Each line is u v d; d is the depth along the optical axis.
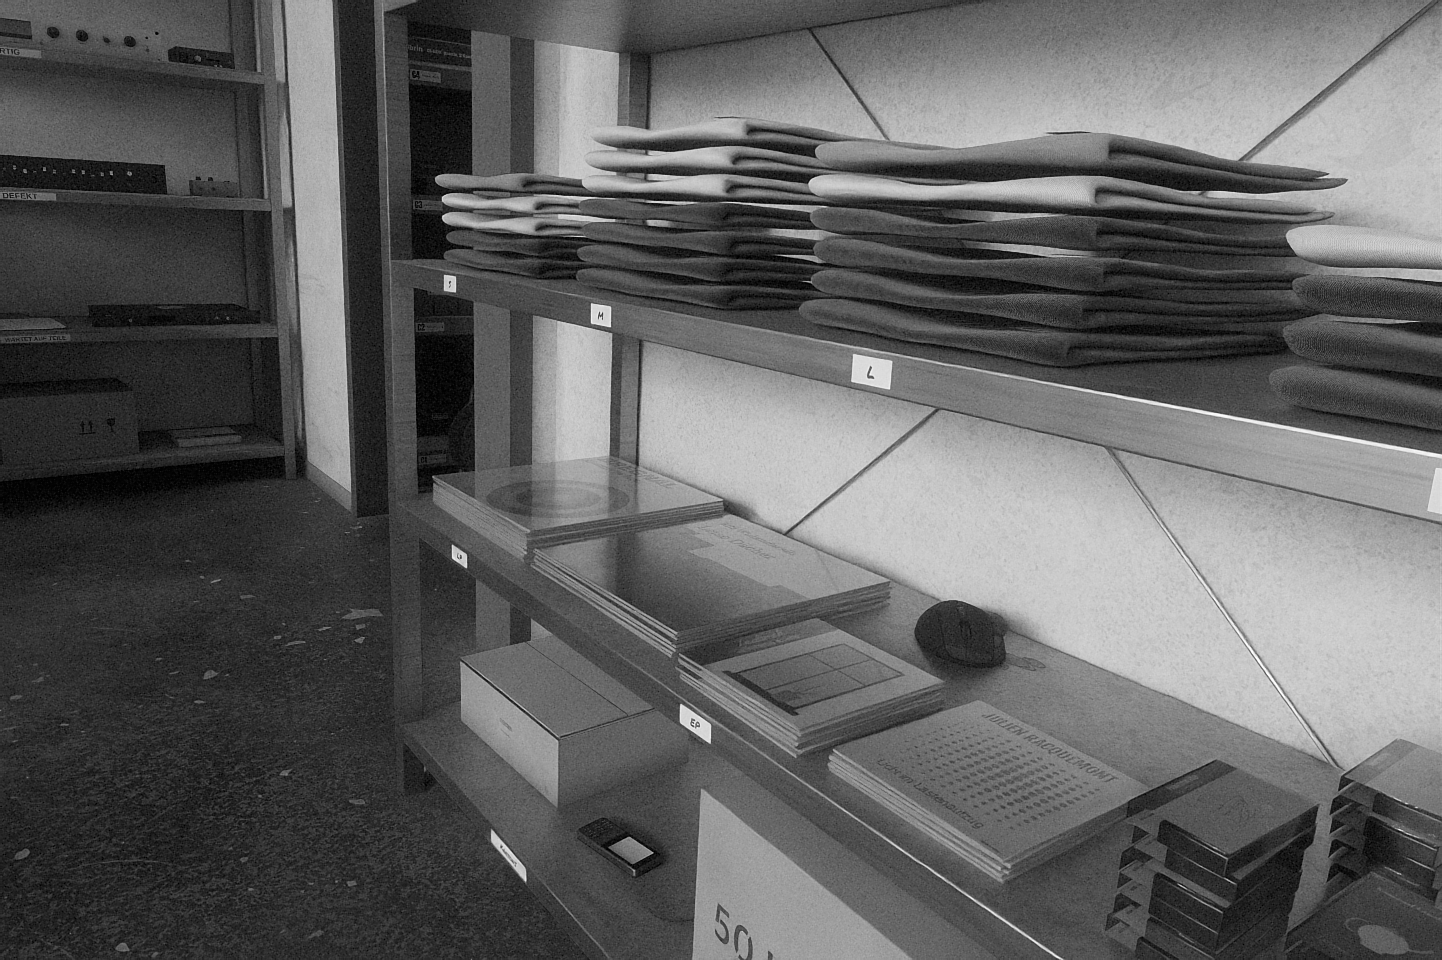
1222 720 0.999
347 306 3.007
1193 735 0.965
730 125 0.920
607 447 1.912
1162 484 1.038
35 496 3.198
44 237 3.312
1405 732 0.884
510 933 1.392
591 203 1.097
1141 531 1.062
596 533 1.392
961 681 1.055
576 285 1.185
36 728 1.848
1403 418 0.501
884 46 1.269
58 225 3.327
